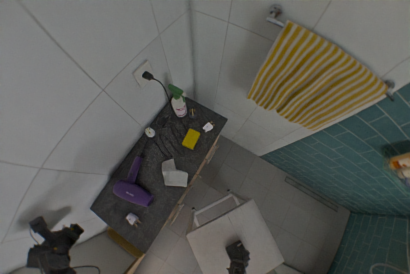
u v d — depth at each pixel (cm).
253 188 145.2
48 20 19.4
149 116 71.3
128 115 56.5
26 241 33.7
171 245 128.0
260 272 66.0
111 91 43.0
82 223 62.1
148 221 61.1
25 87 21.9
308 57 38.2
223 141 160.6
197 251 69.5
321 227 132.0
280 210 138.3
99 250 71.9
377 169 63.1
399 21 19.8
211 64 75.2
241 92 81.8
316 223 133.5
